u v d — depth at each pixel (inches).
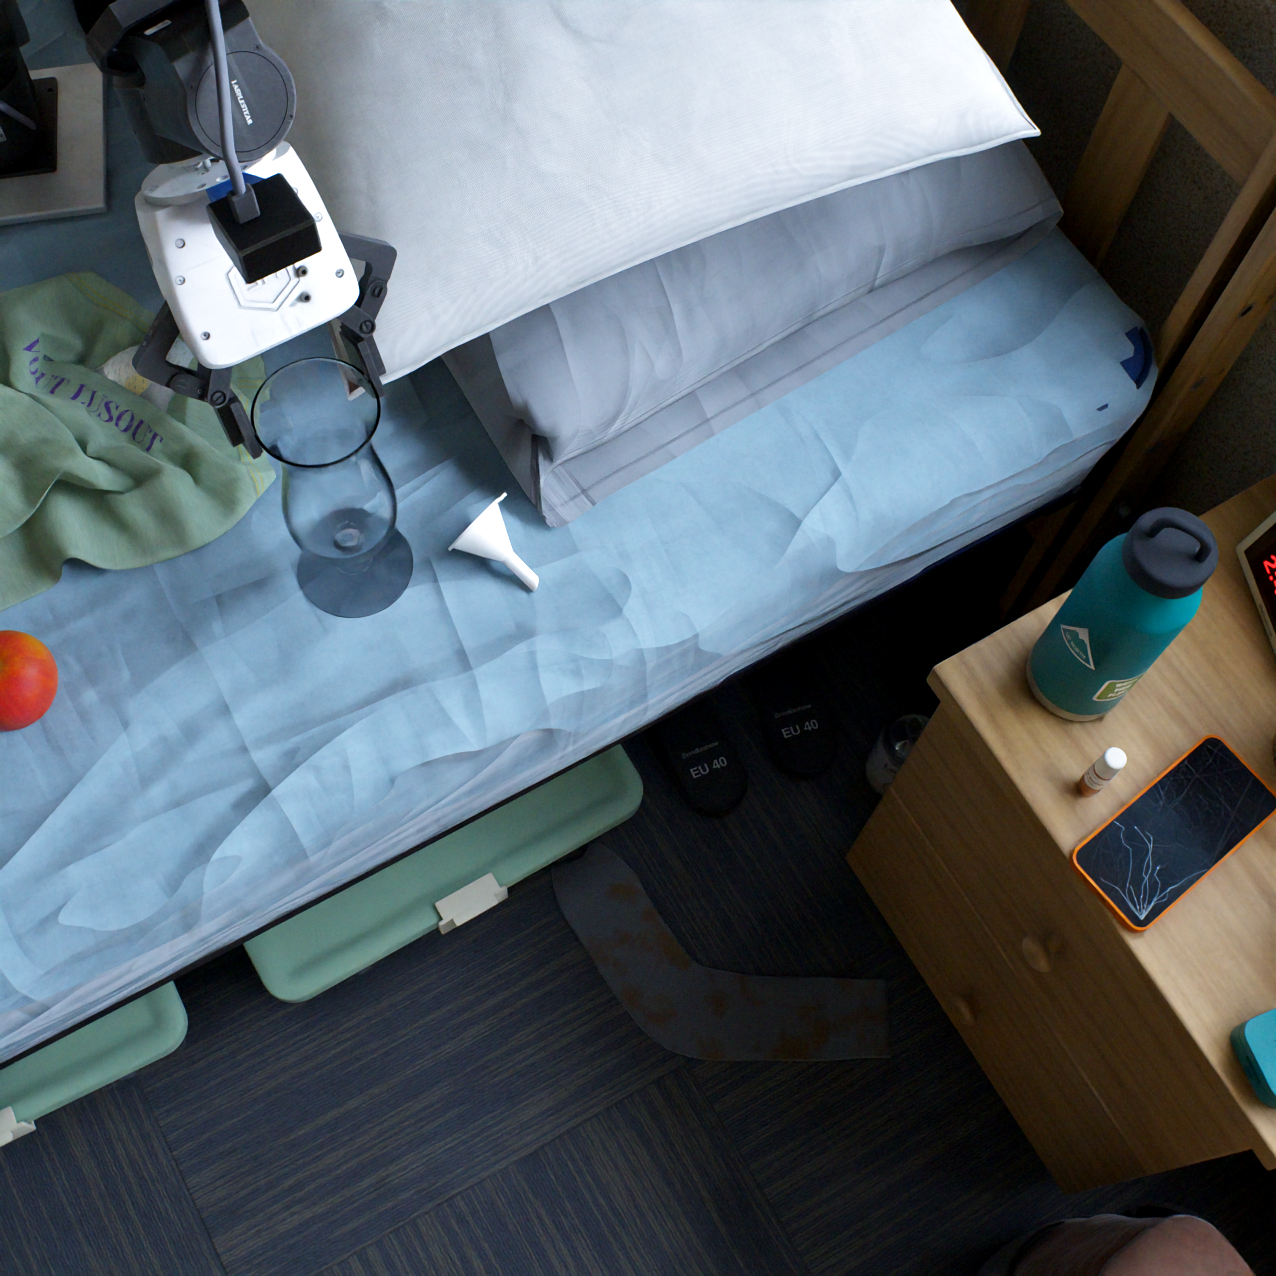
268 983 58.21
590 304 42.81
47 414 43.53
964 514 45.87
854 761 68.54
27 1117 55.96
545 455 43.34
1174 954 42.14
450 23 39.19
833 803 67.69
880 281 46.86
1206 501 56.73
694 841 66.89
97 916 38.78
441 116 38.94
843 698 69.83
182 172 32.94
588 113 38.70
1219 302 44.30
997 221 46.82
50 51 51.46
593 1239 59.82
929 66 39.04
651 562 43.23
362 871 45.70
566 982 64.21
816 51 38.74
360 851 43.11
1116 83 46.15
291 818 39.98
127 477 43.78
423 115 39.00
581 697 42.15
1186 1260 44.61
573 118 38.68
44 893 38.83
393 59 39.32
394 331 38.97
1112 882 42.67
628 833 67.02
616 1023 63.50
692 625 42.87
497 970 64.39
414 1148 61.25
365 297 35.67
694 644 43.26
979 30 50.99
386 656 41.97
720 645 44.07
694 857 66.59
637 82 38.71
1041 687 44.70
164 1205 60.13
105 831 39.62
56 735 40.91
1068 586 61.69
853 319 46.96
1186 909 42.69
